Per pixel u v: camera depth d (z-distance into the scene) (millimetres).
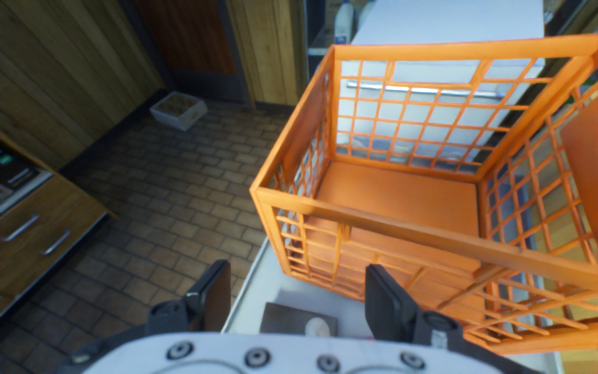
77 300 1426
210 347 60
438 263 241
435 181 548
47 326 1366
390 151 544
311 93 357
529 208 473
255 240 1487
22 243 1306
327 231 268
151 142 2239
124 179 1986
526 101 1480
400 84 427
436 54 378
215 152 2038
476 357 77
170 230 1622
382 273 114
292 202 242
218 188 1788
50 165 1949
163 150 2146
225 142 2099
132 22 2116
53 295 1467
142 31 2167
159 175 1960
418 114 1007
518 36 869
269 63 1902
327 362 53
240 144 2056
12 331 1381
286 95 2066
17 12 1664
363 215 218
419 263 244
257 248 1452
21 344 1334
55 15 1812
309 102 358
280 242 342
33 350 1306
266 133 2096
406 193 539
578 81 343
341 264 328
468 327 332
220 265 123
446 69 855
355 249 479
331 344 61
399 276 439
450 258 447
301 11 1534
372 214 217
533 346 293
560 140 487
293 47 1725
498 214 429
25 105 1765
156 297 1365
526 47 343
